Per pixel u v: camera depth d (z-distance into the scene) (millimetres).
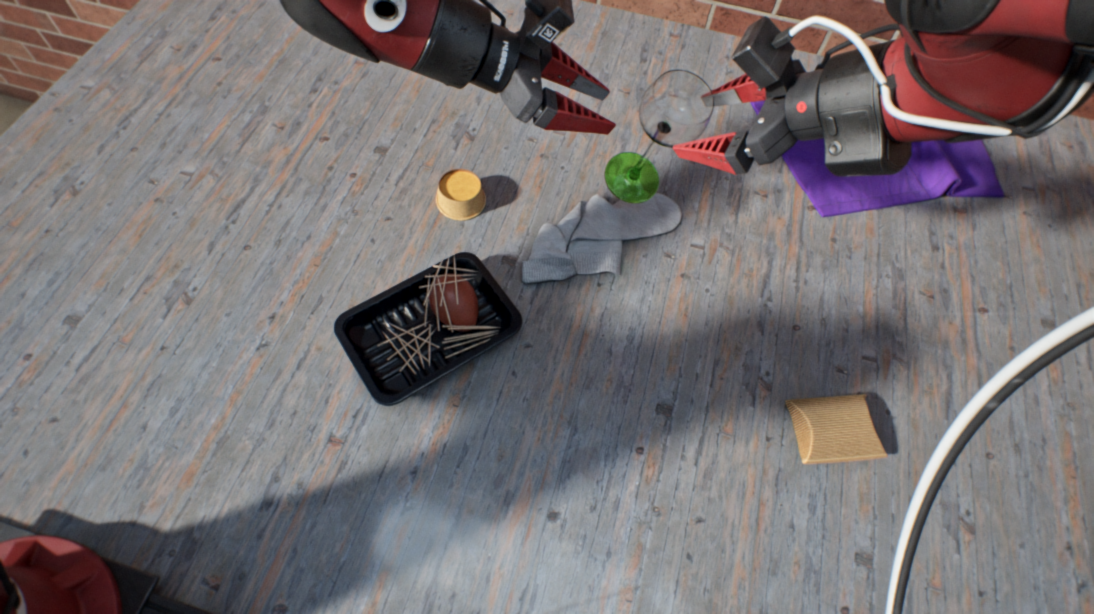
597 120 642
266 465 712
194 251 852
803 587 678
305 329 802
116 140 944
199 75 1024
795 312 856
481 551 679
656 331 829
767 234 922
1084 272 920
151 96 995
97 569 615
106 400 740
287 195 909
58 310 796
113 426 725
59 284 815
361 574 661
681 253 896
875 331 848
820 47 1204
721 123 1035
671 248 899
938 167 970
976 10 331
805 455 736
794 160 995
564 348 809
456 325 779
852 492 734
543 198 933
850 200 959
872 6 1112
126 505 682
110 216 873
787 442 761
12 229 854
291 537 675
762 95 637
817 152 1007
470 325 784
